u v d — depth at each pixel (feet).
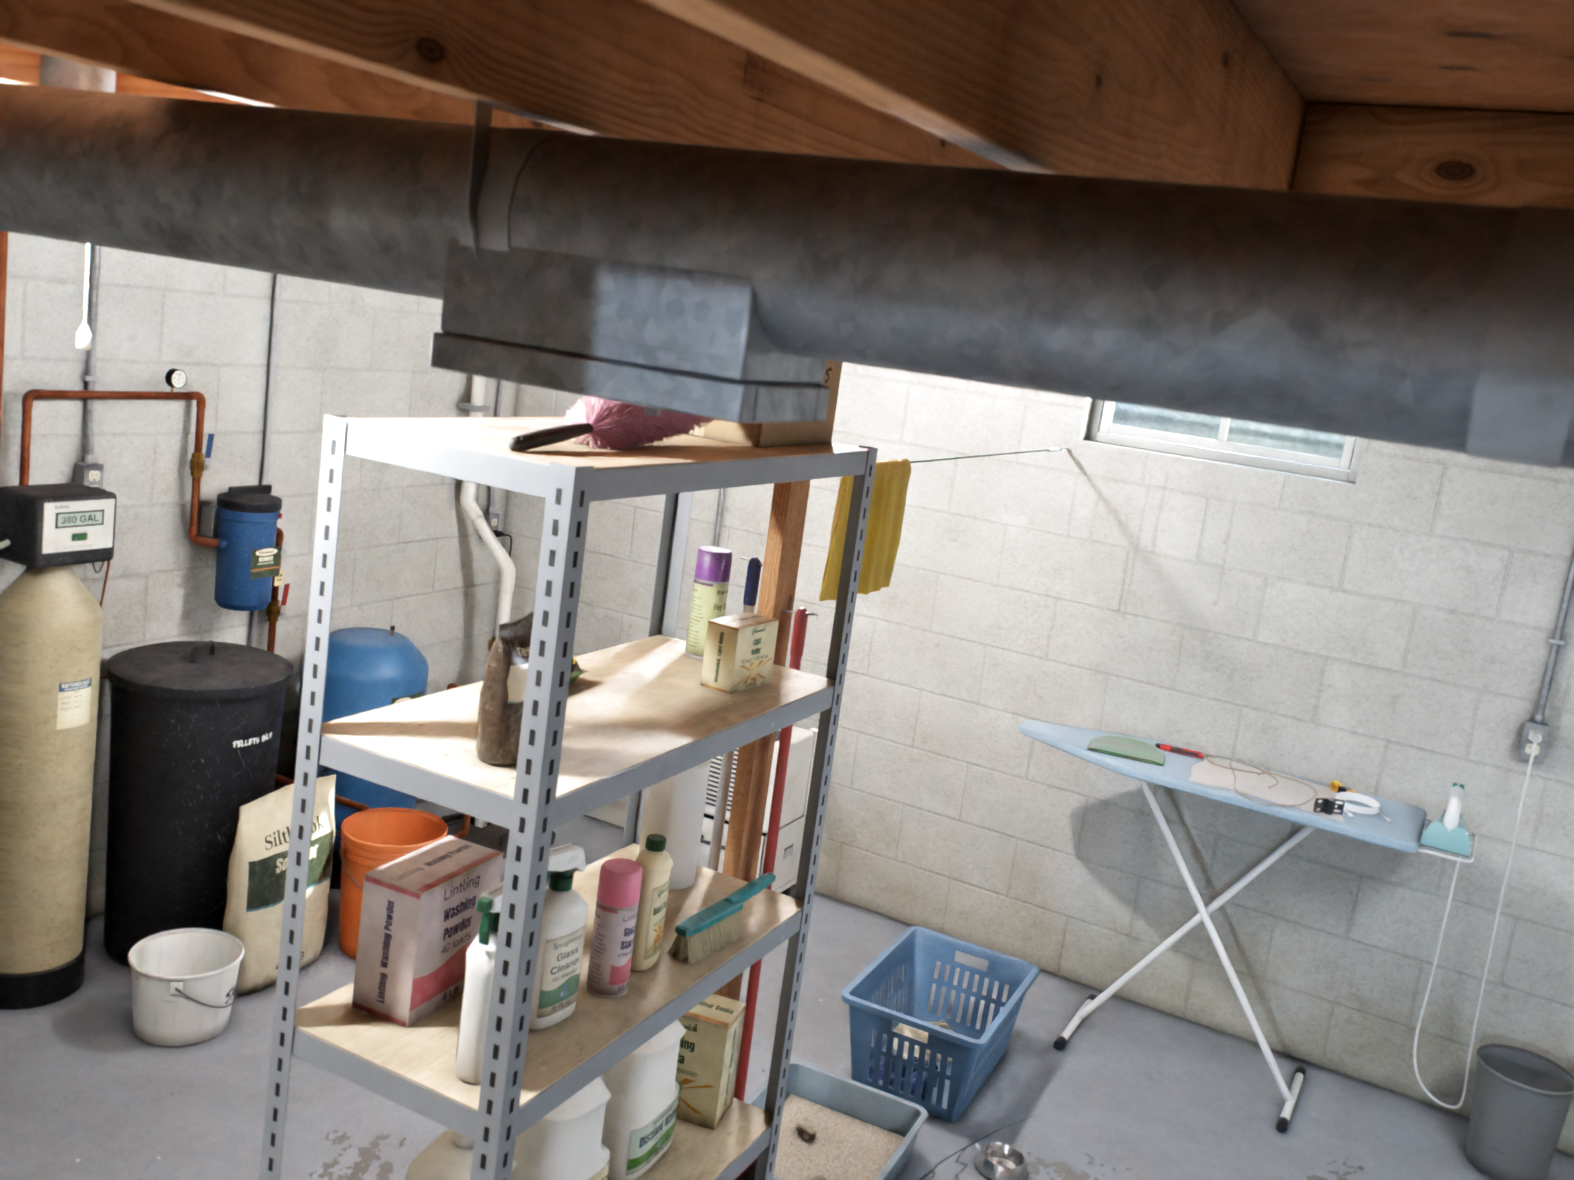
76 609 11.801
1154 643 14.536
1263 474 13.905
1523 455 2.843
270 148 4.127
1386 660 13.554
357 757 6.252
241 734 12.784
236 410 14.153
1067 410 14.729
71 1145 10.489
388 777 6.180
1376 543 13.500
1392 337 2.801
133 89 5.758
